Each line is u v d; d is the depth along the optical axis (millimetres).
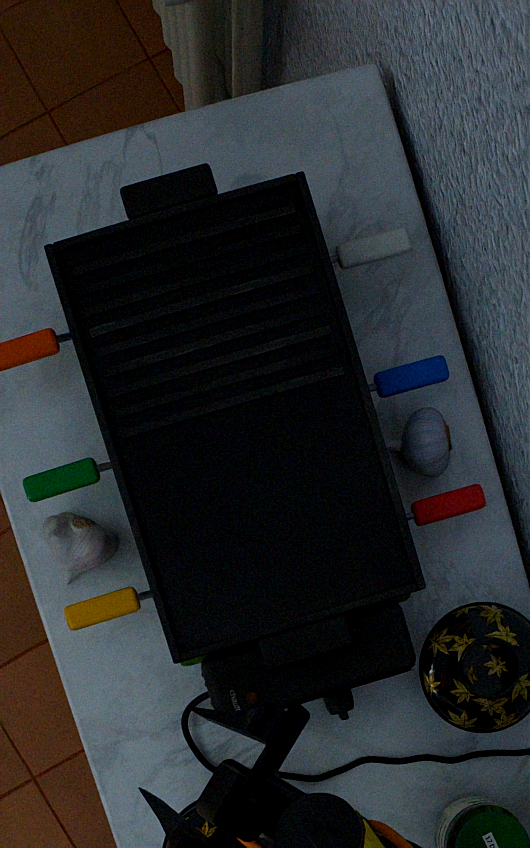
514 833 946
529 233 761
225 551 896
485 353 959
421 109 896
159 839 1031
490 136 766
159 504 886
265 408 879
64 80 1677
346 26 1026
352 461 891
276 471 888
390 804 1040
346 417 884
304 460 888
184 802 1027
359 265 905
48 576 985
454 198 895
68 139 1694
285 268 861
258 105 927
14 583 1809
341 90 929
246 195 845
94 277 852
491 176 794
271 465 887
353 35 1014
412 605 1011
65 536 931
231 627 906
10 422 960
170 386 871
